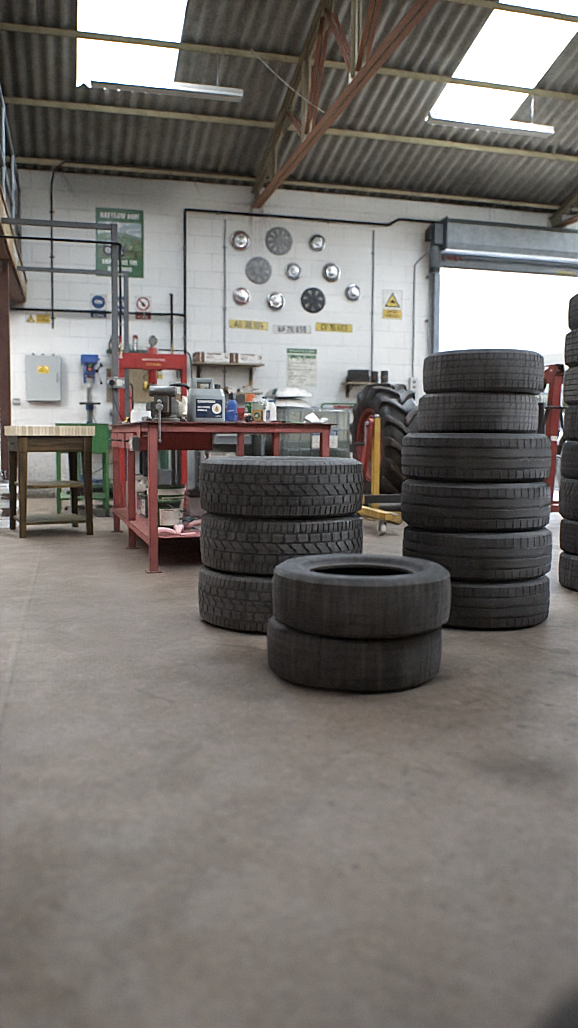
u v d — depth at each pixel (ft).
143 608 12.597
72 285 33.772
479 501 11.132
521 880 4.892
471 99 30.618
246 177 34.346
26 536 21.316
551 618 12.084
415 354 37.825
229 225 35.162
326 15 24.729
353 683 8.434
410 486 11.825
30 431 20.743
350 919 4.489
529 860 5.128
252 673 9.199
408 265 37.352
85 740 7.123
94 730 7.368
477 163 34.840
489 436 11.136
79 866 5.020
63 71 27.758
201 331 35.276
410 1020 3.689
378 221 36.809
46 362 33.407
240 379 35.890
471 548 11.188
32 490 34.112
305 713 7.880
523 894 4.738
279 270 35.884
